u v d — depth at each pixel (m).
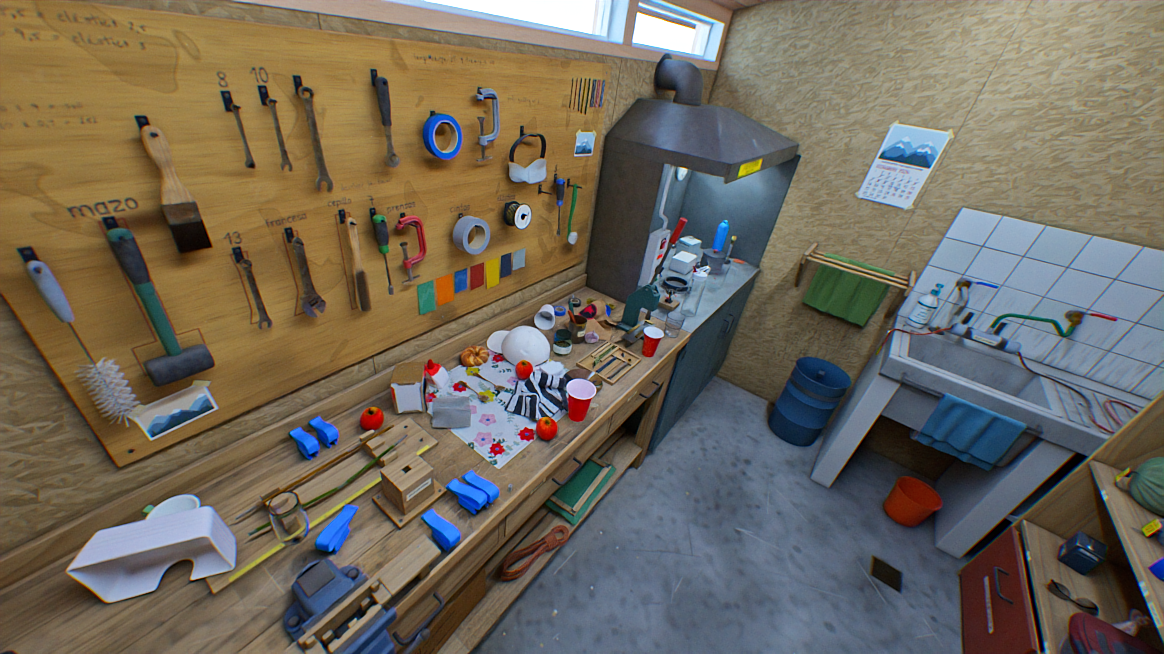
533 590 1.789
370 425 1.247
